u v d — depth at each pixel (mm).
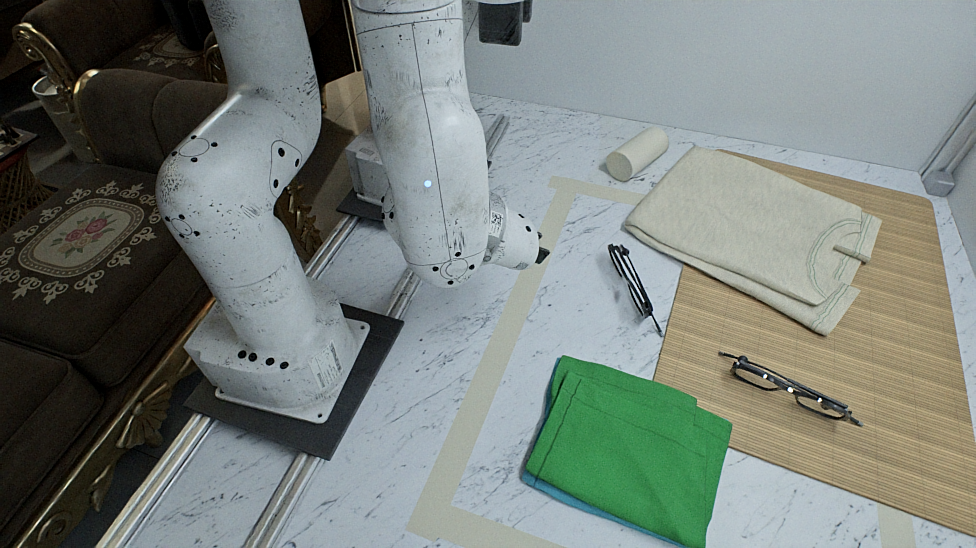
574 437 534
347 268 716
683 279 690
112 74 1547
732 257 694
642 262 717
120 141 1574
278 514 484
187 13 1975
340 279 703
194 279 1447
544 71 938
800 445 538
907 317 644
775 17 757
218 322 531
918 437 541
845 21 731
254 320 466
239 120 402
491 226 502
